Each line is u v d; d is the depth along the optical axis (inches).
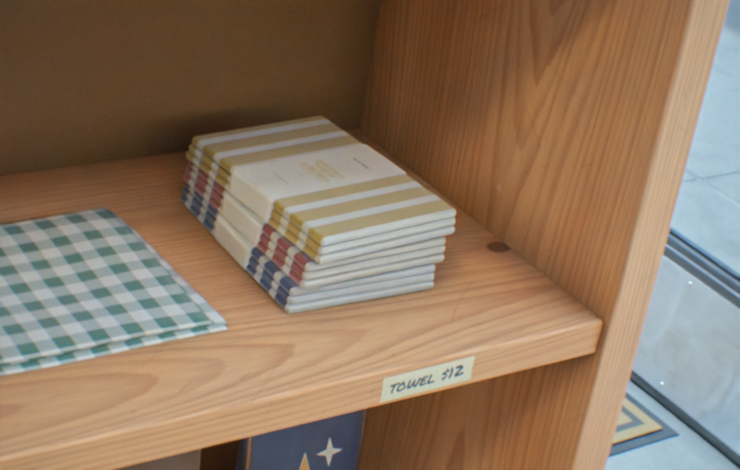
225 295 44.84
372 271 45.31
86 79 48.86
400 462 56.71
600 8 45.19
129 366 41.11
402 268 45.94
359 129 55.71
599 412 48.43
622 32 44.62
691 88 43.86
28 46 47.25
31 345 40.66
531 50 47.86
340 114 54.99
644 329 108.95
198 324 42.84
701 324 104.55
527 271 48.73
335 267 44.54
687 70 43.42
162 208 48.61
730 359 102.91
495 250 49.58
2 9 46.22
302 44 52.73
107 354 41.39
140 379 40.69
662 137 44.14
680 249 105.59
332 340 43.68
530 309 46.78
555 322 46.36
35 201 47.77
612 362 47.63
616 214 45.88
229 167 46.60
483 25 49.51
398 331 44.61
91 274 44.19
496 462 52.16
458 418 53.51
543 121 47.88
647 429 105.99
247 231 45.96
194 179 48.16
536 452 50.40
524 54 48.14
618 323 46.91
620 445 104.18
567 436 49.06
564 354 46.59
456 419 53.61
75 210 47.67
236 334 43.20
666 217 45.85
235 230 46.48
